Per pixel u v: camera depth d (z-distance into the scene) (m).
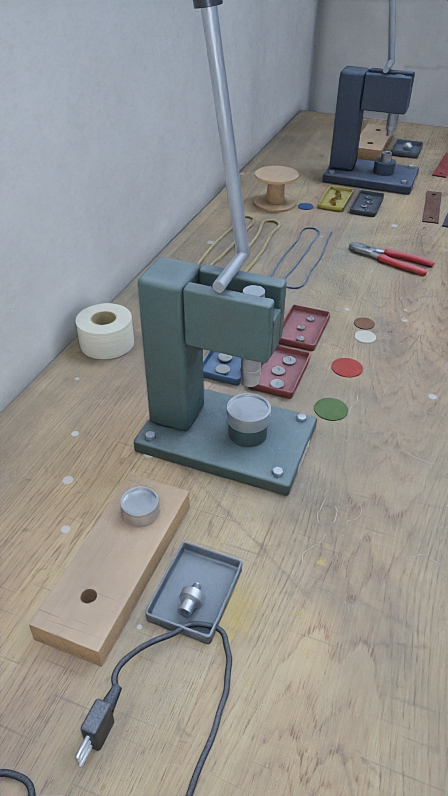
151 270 0.736
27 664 0.630
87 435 0.883
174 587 0.695
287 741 0.576
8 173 0.814
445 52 1.917
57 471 0.830
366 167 1.613
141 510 0.722
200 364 0.832
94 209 1.030
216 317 0.713
